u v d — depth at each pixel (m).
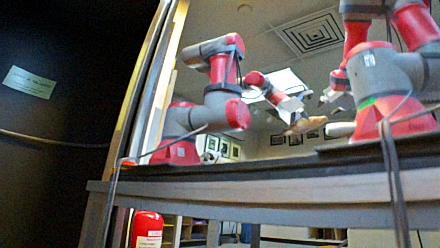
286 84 3.227
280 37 2.428
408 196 0.209
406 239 0.155
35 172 1.224
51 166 1.268
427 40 0.348
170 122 0.600
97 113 1.448
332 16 2.067
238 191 0.341
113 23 1.584
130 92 0.926
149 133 1.350
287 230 3.520
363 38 0.487
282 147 4.957
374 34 2.227
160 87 1.500
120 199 0.540
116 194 0.560
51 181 1.232
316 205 0.274
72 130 1.391
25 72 1.341
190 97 3.963
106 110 1.445
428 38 0.354
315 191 0.273
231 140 4.628
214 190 0.368
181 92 3.805
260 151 5.247
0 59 1.204
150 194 0.462
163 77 1.540
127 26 1.614
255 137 5.360
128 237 0.976
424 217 0.200
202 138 4.047
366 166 0.259
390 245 0.936
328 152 0.296
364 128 0.305
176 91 3.781
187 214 0.393
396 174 0.180
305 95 0.834
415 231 0.902
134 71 0.976
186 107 0.614
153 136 1.365
